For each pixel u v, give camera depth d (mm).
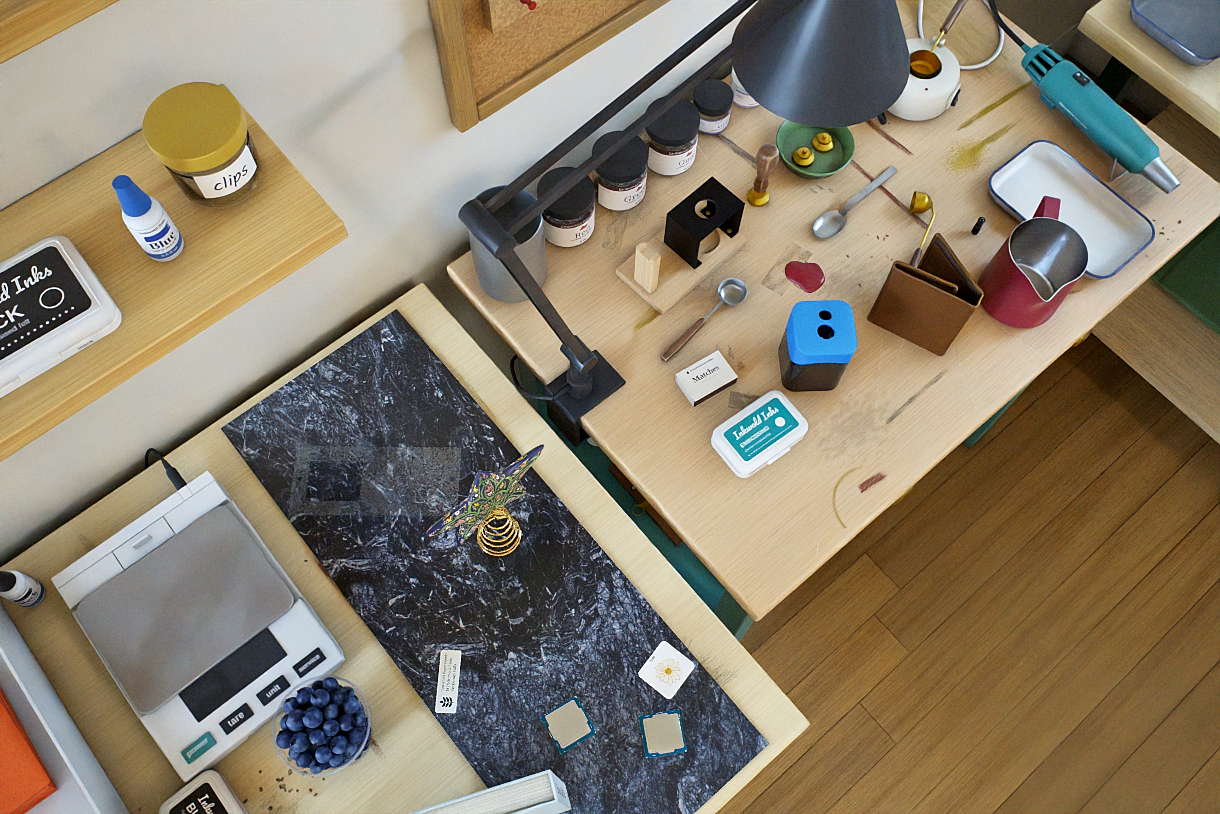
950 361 1100
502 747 933
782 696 957
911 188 1189
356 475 1036
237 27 746
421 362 1088
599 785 921
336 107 874
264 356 1072
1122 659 1719
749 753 934
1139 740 1667
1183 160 1210
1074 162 1186
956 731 1669
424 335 1104
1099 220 1172
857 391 1084
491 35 921
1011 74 1259
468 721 942
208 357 1010
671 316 1117
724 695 954
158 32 706
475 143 1046
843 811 1618
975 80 1254
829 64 807
